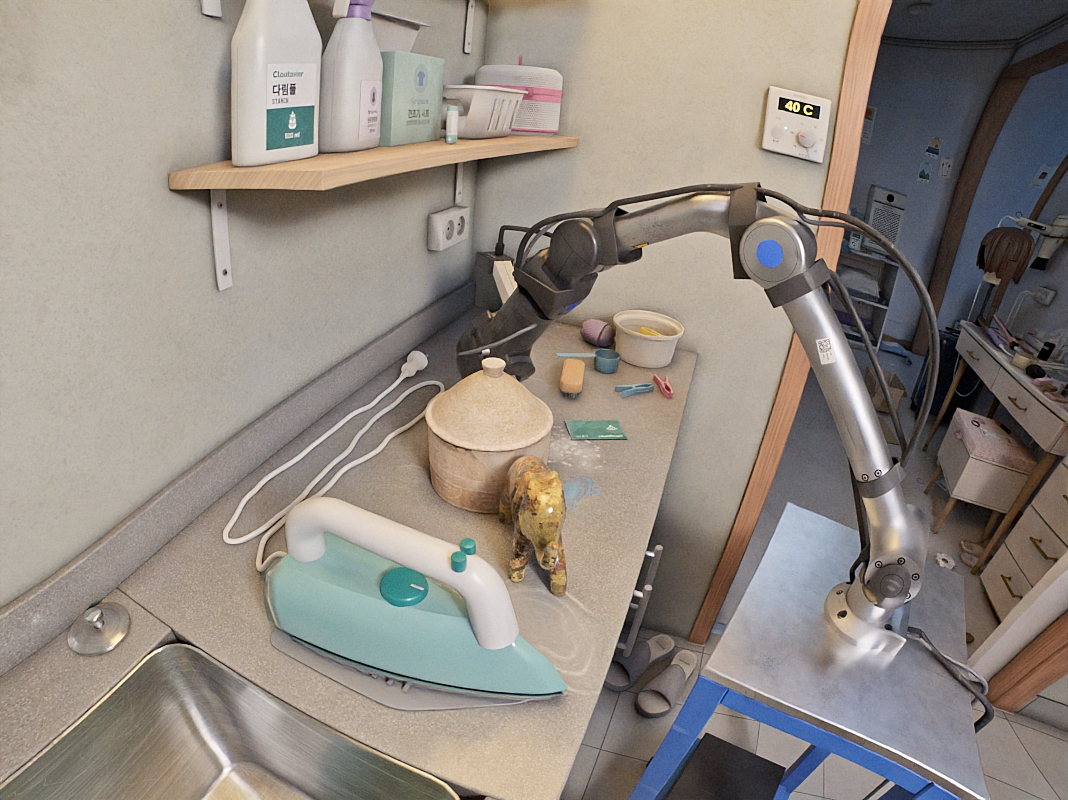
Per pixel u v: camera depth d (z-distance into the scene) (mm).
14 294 357
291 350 757
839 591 589
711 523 1352
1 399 364
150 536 544
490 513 689
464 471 658
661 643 1506
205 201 533
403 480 730
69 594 439
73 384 427
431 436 678
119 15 375
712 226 540
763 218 513
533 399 695
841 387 497
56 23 343
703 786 855
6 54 325
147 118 424
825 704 470
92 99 373
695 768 891
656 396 986
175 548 569
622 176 1063
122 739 410
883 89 3200
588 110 1021
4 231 342
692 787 855
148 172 446
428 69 635
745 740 1245
